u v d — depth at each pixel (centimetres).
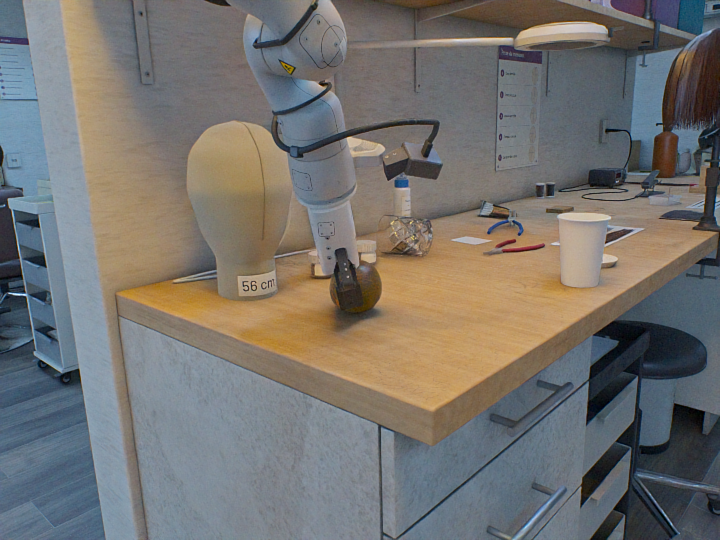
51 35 89.9
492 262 110.5
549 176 211.4
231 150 82.6
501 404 76.1
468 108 167.1
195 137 104.8
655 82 384.2
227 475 83.8
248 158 82.5
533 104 194.1
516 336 72.7
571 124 218.7
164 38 97.9
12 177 420.6
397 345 70.8
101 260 95.4
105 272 96.2
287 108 61.3
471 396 59.8
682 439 215.8
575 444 98.6
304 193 67.3
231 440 81.1
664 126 136.6
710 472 195.5
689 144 377.9
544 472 90.2
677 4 210.8
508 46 177.5
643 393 202.0
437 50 152.8
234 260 89.2
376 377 62.0
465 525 73.6
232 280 90.4
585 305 83.8
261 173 83.2
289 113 61.2
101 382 103.9
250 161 82.5
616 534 137.9
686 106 126.7
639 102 393.1
